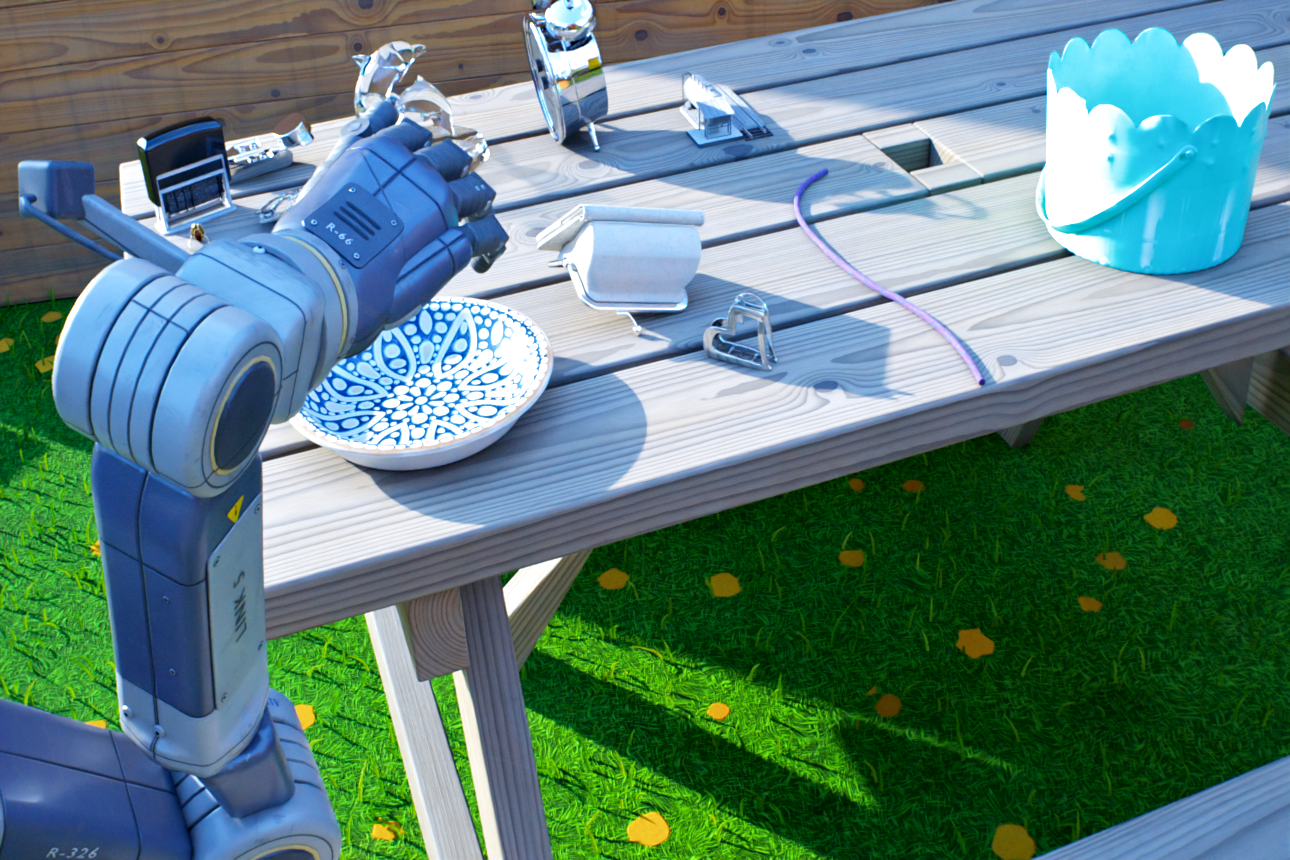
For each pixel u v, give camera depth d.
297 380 0.573
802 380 1.018
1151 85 1.212
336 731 1.842
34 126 2.709
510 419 0.945
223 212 1.311
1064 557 2.033
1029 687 1.828
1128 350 1.028
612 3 2.746
